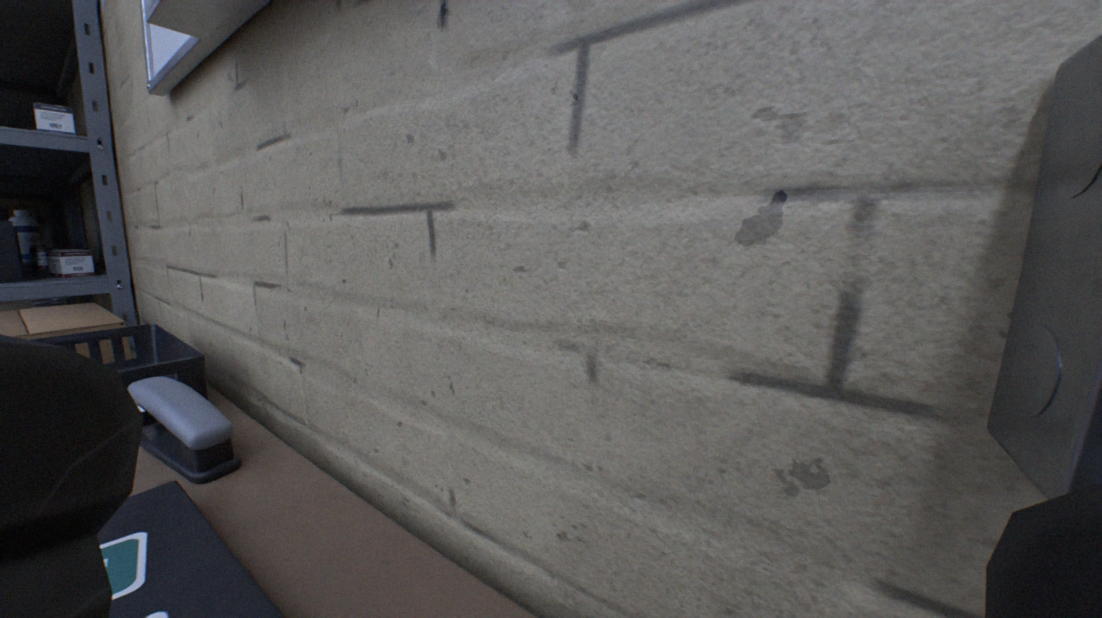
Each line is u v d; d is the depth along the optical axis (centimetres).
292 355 38.2
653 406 17.2
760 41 13.1
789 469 14.3
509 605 20.6
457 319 23.6
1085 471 6.8
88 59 75.6
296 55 30.8
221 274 47.9
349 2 26.0
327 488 30.2
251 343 44.6
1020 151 9.9
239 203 41.5
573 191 18.1
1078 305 7.5
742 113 13.7
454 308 23.6
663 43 14.9
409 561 23.4
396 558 23.6
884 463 12.6
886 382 12.3
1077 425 6.9
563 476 20.6
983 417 11.0
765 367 14.4
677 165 15.3
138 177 70.5
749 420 15.0
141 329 54.8
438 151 22.7
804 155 12.9
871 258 12.2
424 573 22.6
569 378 19.5
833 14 11.8
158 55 48.1
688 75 14.6
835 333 13.0
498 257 21.1
